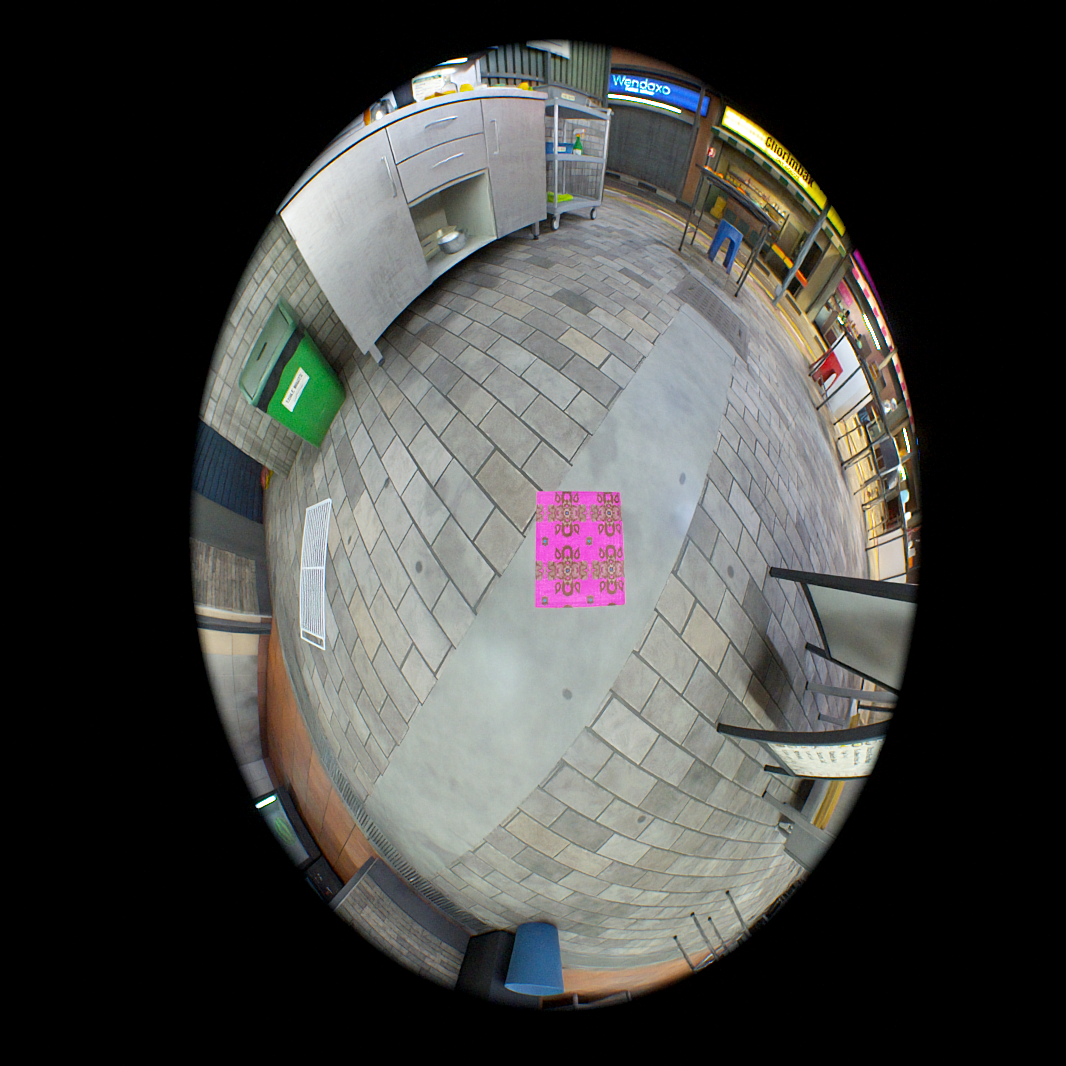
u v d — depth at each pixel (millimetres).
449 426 614
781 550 535
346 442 622
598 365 666
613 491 568
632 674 476
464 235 632
